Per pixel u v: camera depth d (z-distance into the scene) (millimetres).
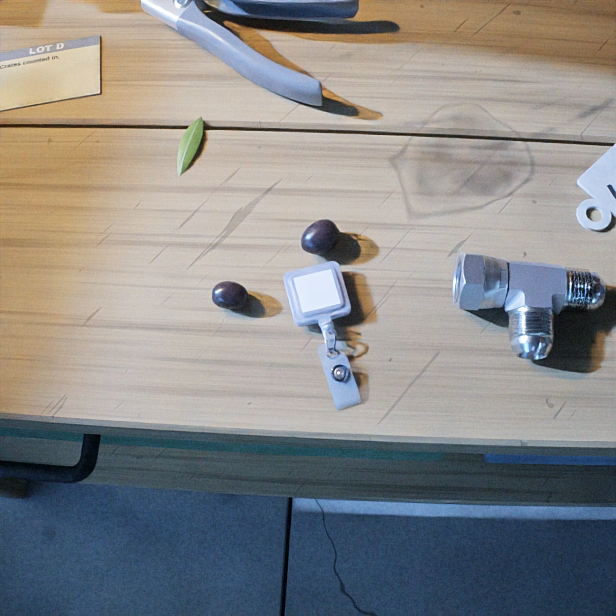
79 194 481
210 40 497
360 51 525
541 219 469
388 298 449
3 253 465
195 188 482
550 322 417
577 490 930
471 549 1194
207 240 466
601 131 496
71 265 461
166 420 421
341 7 518
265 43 529
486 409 421
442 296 449
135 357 436
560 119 500
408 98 508
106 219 473
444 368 431
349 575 1181
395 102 507
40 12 548
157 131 500
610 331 438
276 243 465
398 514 1219
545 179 481
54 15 546
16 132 503
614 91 509
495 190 478
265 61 487
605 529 1201
